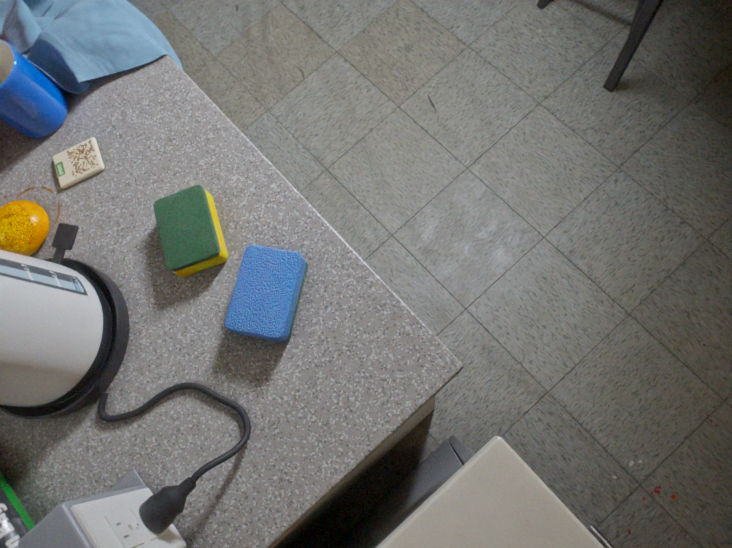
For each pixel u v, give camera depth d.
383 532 0.619
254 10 1.803
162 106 0.652
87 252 0.613
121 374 0.568
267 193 0.599
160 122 0.646
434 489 0.582
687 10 1.573
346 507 1.346
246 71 1.741
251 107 1.701
